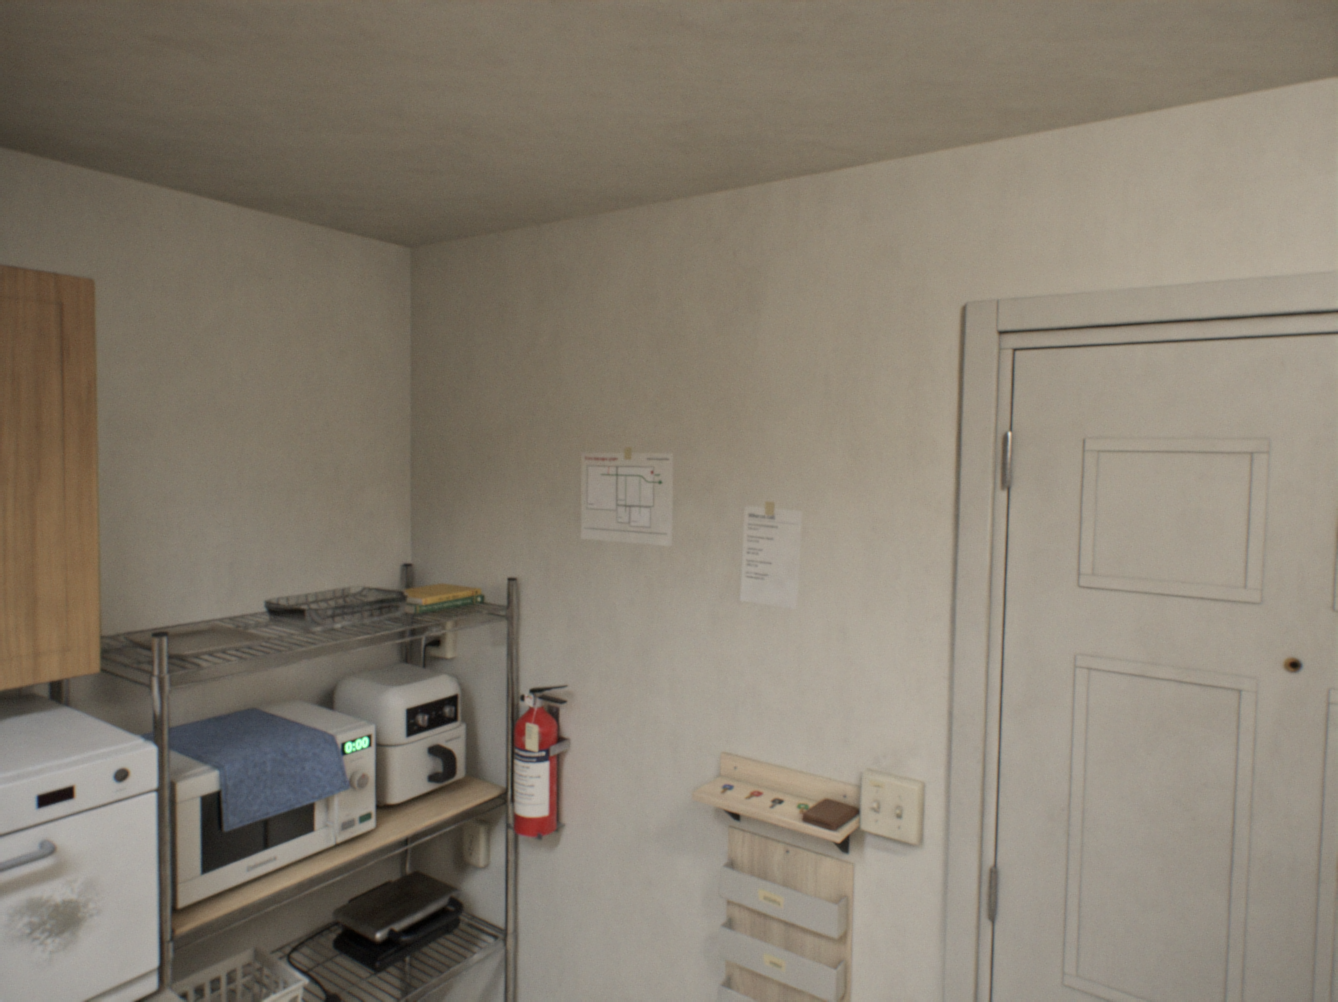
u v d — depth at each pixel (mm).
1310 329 1322
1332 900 1328
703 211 1935
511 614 2260
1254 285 1346
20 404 1470
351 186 1917
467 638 2425
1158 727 1456
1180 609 1432
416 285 2499
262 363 2157
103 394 1868
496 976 2403
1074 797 1532
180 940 2053
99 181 1845
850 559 1762
